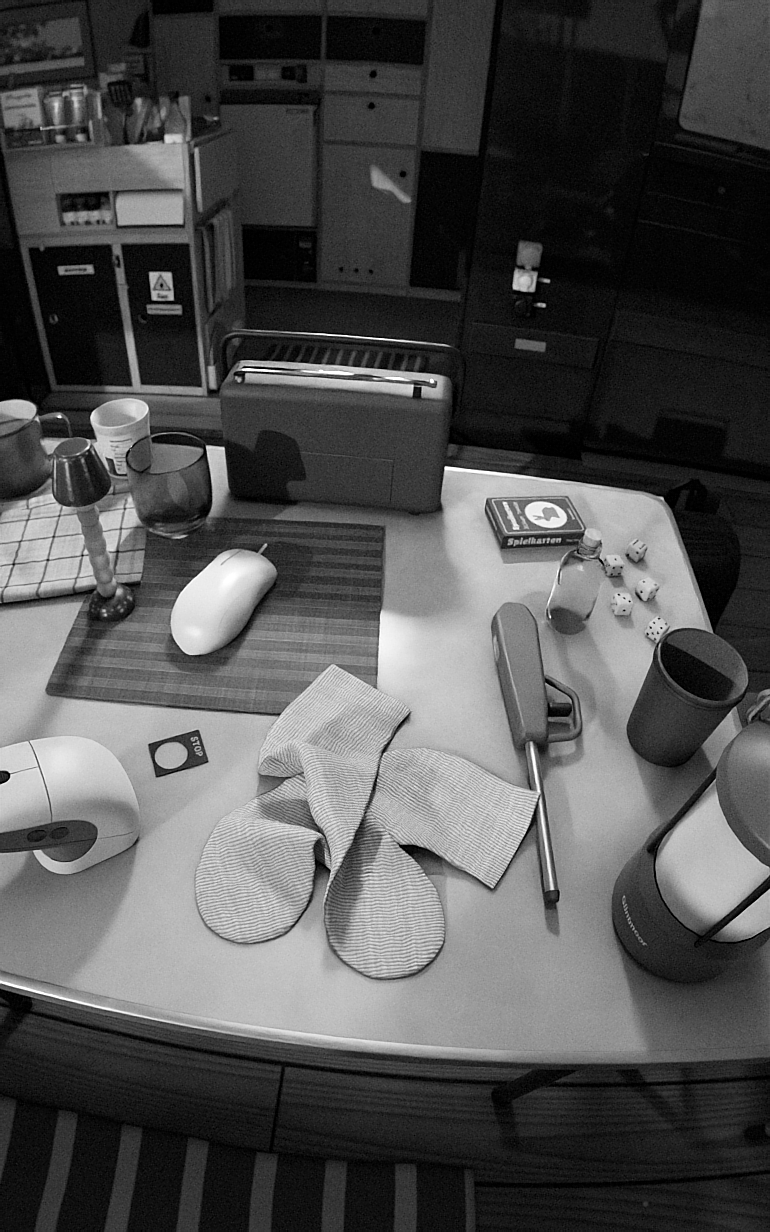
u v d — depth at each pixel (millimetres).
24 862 412
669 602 634
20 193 1761
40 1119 790
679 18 1260
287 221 2819
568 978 385
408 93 2409
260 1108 849
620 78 1368
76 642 550
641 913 371
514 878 433
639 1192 774
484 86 2362
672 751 483
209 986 370
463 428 2146
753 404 1951
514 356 1929
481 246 1711
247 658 551
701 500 1190
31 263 1929
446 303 3040
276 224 2831
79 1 2496
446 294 3050
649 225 1617
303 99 2427
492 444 2180
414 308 2963
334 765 449
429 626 592
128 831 415
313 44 2283
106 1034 900
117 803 396
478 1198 774
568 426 2100
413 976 384
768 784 286
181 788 465
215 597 547
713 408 1981
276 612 590
